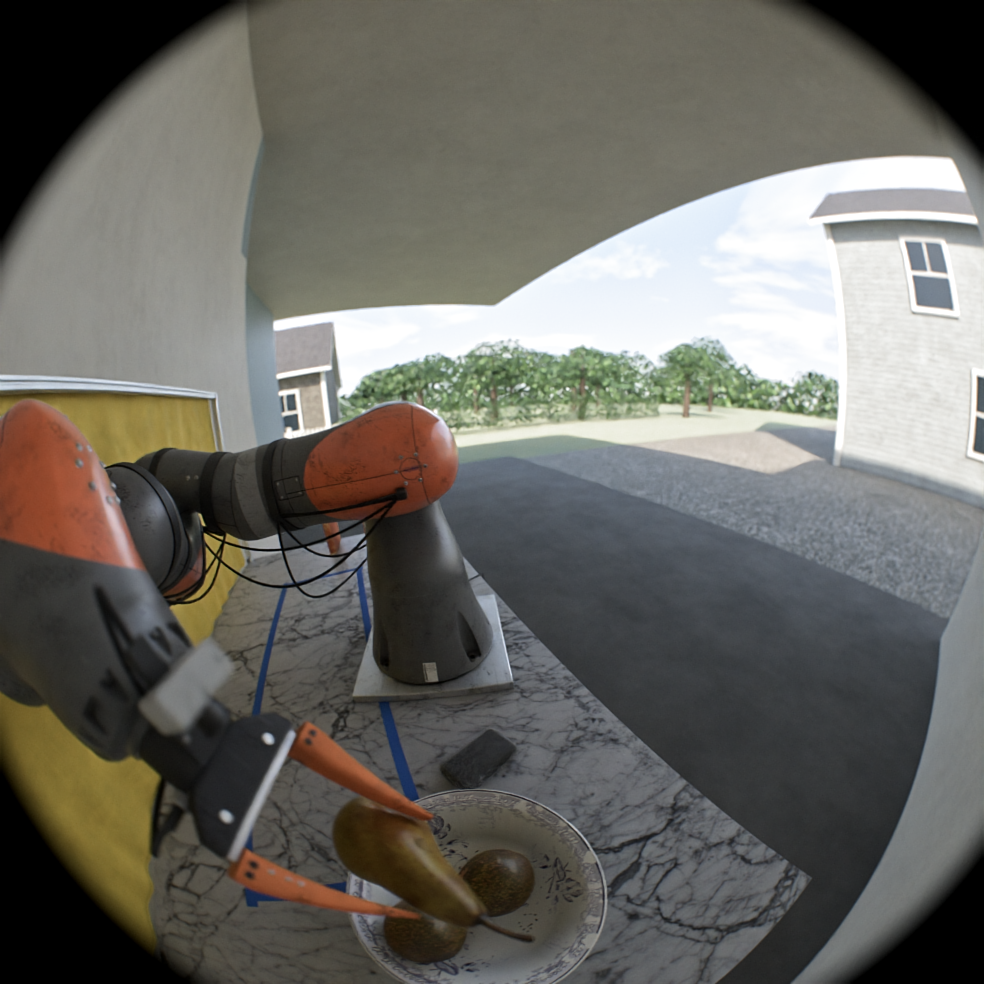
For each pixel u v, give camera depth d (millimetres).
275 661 546
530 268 3932
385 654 539
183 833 151
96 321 238
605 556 2448
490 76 767
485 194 2055
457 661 521
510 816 259
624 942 128
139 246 294
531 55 617
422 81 740
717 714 1044
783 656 1233
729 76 490
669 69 584
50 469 51
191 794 65
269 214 1551
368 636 648
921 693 650
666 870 203
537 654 592
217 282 822
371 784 149
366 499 392
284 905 130
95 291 204
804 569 1899
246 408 1293
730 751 869
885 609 1259
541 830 241
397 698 482
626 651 1491
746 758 819
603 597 1950
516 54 609
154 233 332
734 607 1676
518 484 4564
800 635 1328
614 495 3851
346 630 665
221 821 66
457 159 1531
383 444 378
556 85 843
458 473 5474
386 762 370
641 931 137
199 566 354
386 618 505
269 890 54
